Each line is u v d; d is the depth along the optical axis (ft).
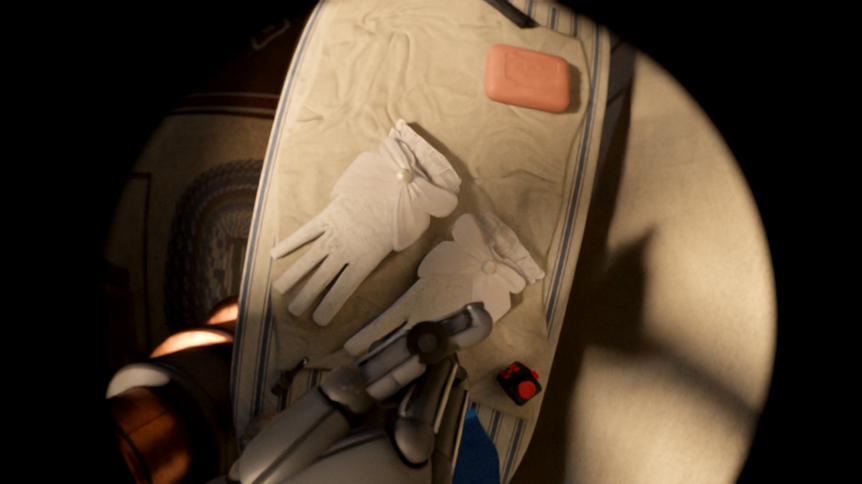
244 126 3.445
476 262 0.967
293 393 1.051
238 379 1.031
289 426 0.260
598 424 1.199
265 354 1.028
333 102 0.943
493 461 1.035
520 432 1.129
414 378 0.311
